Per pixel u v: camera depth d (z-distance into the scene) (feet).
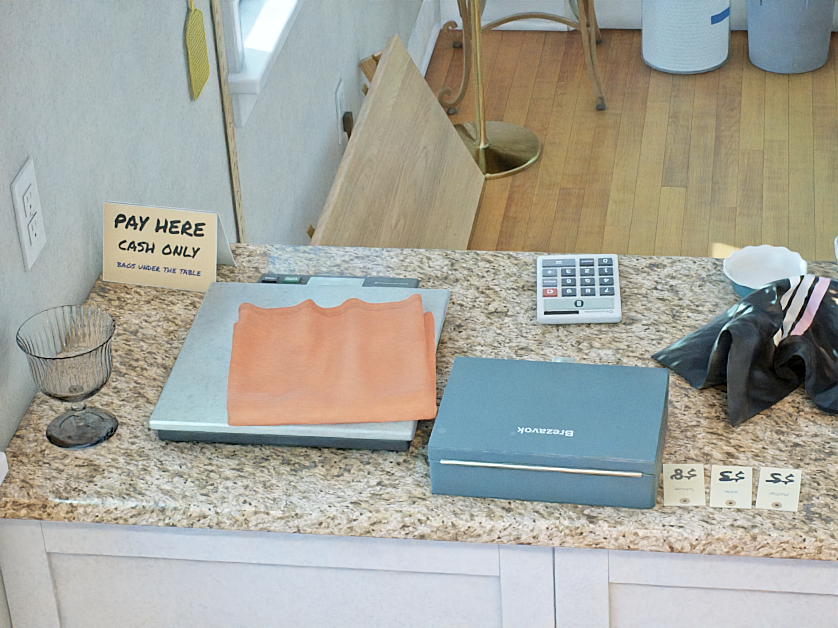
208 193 10.962
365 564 7.762
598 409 7.651
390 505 7.586
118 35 9.333
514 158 15.979
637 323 8.538
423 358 8.054
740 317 7.881
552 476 7.481
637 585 7.658
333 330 8.334
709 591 7.623
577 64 17.444
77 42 8.774
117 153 9.373
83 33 8.848
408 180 14.208
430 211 14.352
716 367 7.976
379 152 13.939
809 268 8.834
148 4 9.777
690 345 8.264
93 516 7.735
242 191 11.692
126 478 7.811
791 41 16.913
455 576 7.762
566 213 15.314
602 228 15.101
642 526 7.411
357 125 13.891
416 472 7.749
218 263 9.122
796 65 17.038
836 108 16.517
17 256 8.136
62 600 8.113
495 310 8.680
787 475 7.610
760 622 7.663
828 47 17.178
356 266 9.043
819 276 8.775
